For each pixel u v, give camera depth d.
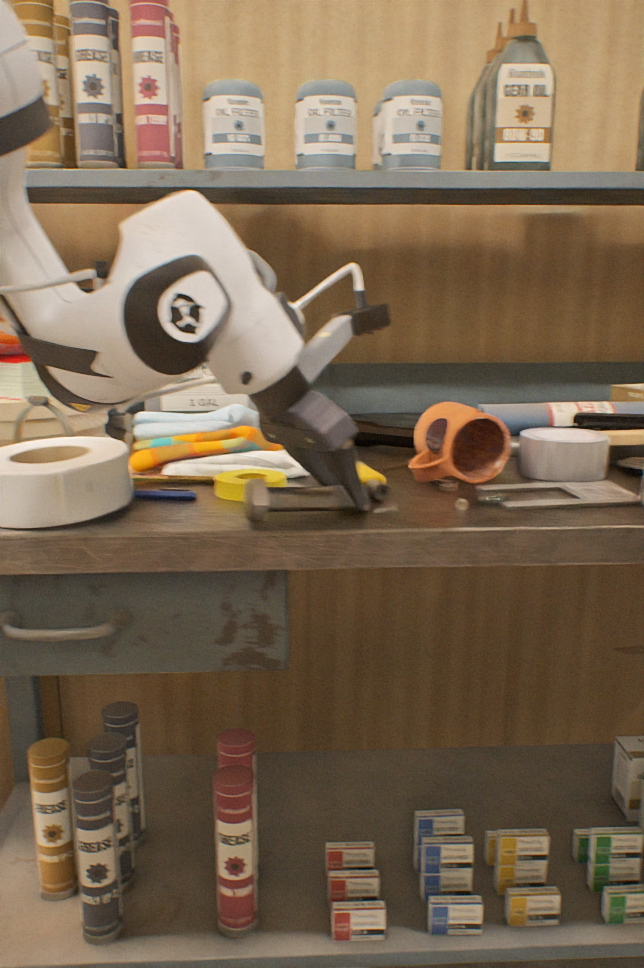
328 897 1.264
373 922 1.174
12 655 0.884
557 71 1.466
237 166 1.240
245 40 1.432
